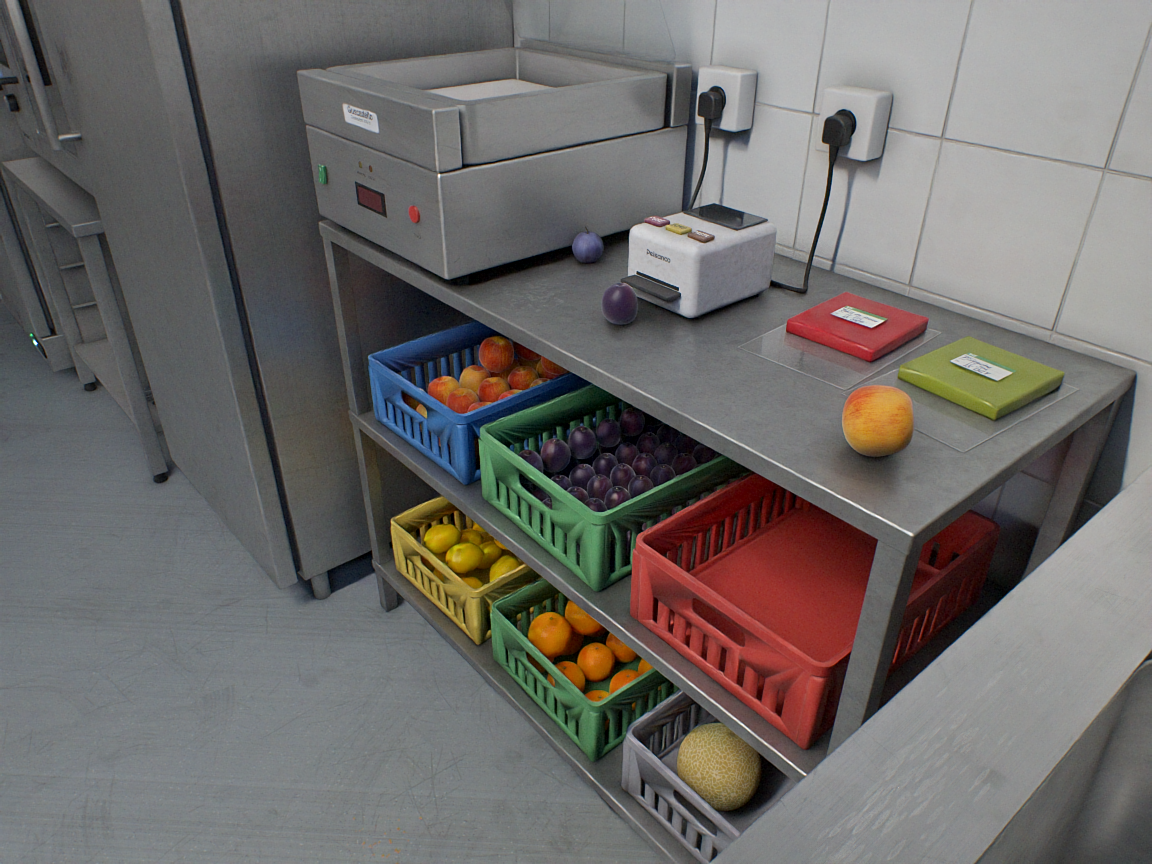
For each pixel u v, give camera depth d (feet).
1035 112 3.345
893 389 2.746
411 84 4.778
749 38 4.212
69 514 7.460
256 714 5.621
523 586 5.763
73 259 8.683
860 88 3.821
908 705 1.953
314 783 5.181
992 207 3.595
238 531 6.498
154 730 5.509
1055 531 3.749
